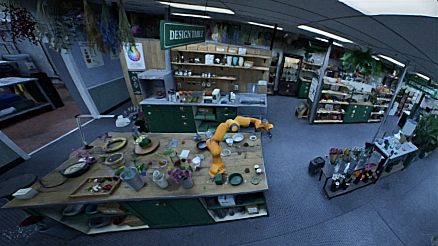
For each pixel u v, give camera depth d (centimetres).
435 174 405.9
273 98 538.0
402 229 211.2
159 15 188.7
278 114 445.7
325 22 152.2
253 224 147.2
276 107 482.1
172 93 160.6
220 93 263.6
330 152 231.5
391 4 54.2
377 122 658.9
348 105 501.3
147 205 54.2
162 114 155.7
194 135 136.7
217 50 208.9
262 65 297.3
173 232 76.1
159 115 151.3
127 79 107.9
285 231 158.8
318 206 218.6
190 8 123.4
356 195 266.0
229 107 247.5
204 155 125.8
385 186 310.5
